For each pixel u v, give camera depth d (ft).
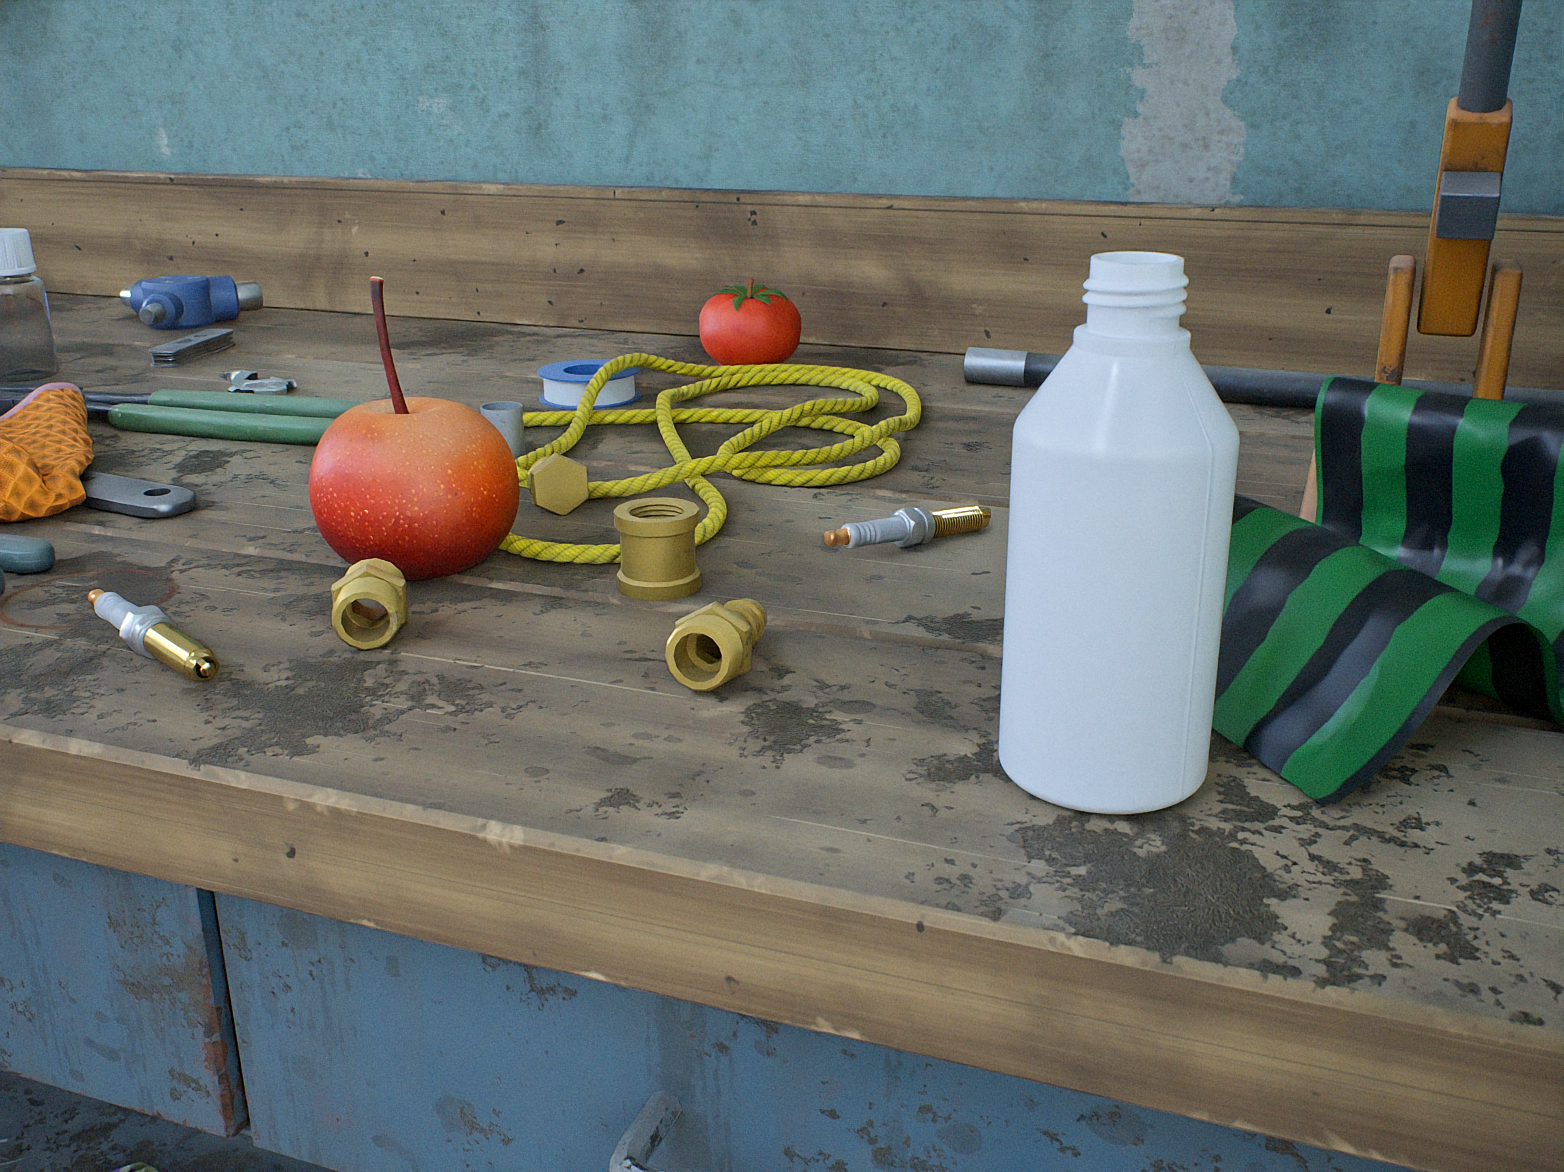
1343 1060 1.016
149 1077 1.695
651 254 3.125
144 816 1.368
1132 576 1.144
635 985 1.221
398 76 3.314
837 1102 1.350
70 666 1.539
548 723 1.404
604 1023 1.421
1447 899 1.110
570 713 1.424
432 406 1.766
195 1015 1.632
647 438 2.377
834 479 2.111
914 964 1.116
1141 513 1.127
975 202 2.851
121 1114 3.991
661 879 1.176
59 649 1.582
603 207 3.130
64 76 3.638
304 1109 1.617
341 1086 1.583
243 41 3.427
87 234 3.643
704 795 1.270
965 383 2.724
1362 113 2.654
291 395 2.677
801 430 2.416
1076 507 1.141
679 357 2.959
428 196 3.271
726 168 3.110
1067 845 1.188
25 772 1.407
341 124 3.405
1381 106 2.640
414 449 1.675
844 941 1.133
